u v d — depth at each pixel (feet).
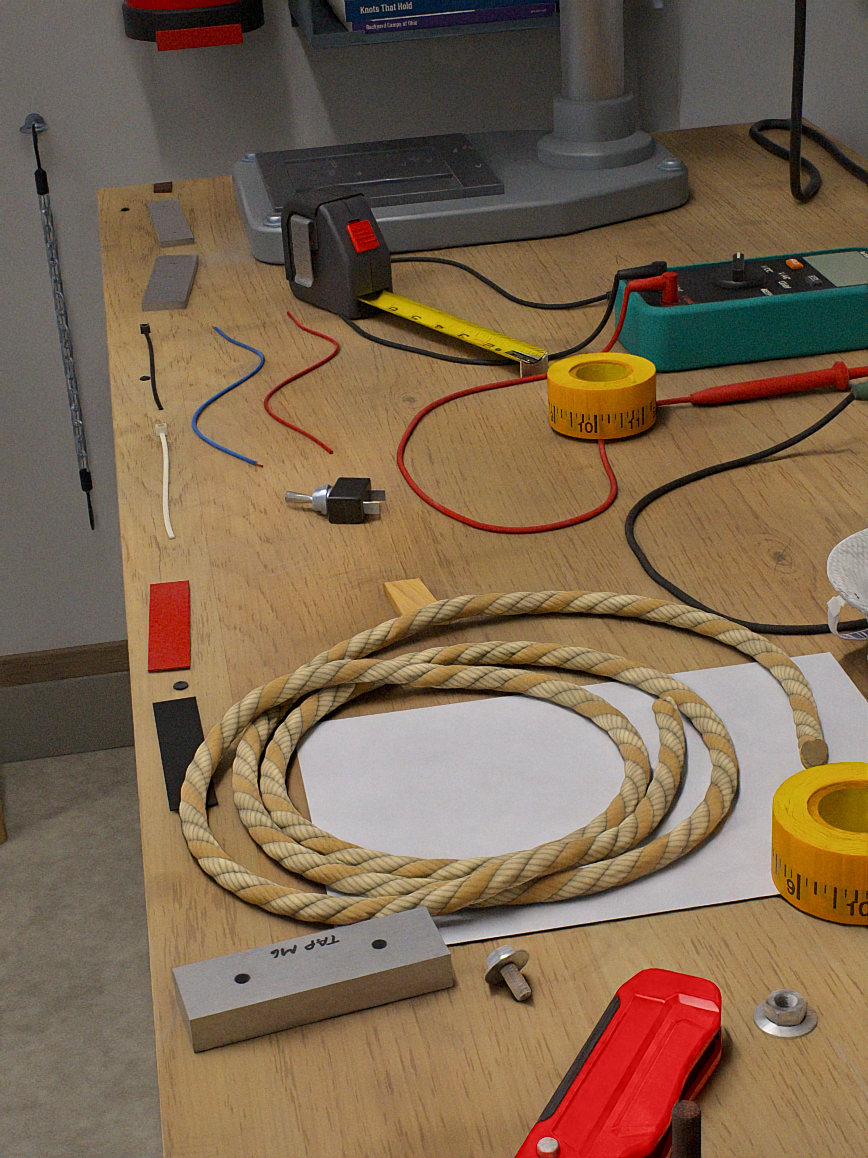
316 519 3.426
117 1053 6.801
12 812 8.231
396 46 7.631
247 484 3.583
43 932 7.459
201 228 5.110
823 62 5.769
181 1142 2.043
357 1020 2.202
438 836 2.513
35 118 7.512
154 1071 6.704
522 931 2.323
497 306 4.401
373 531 3.367
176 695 2.894
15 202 7.638
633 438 3.668
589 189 4.869
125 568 3.296
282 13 7.508
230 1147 2.032
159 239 5.004
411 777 2.644
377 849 2.495
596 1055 2.019
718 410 3.767
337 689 2.813
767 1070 2.088
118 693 8.537
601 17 4.936
